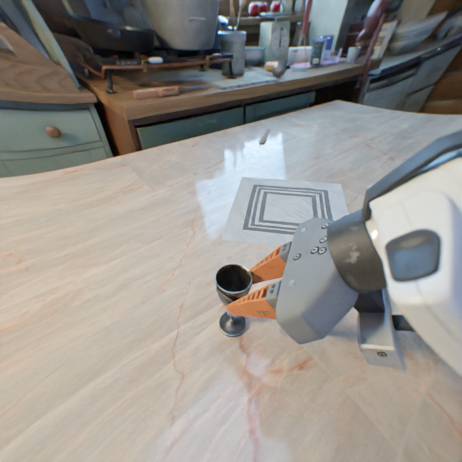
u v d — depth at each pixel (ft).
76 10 3.699
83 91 3.213
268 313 0.751
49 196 1.906
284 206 1.803
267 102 3.751
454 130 2.897
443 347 0.374
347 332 1.075
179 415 0.857
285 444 0.809
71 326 1.104
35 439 0.867
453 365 0.391
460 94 6.937
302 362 0.981
